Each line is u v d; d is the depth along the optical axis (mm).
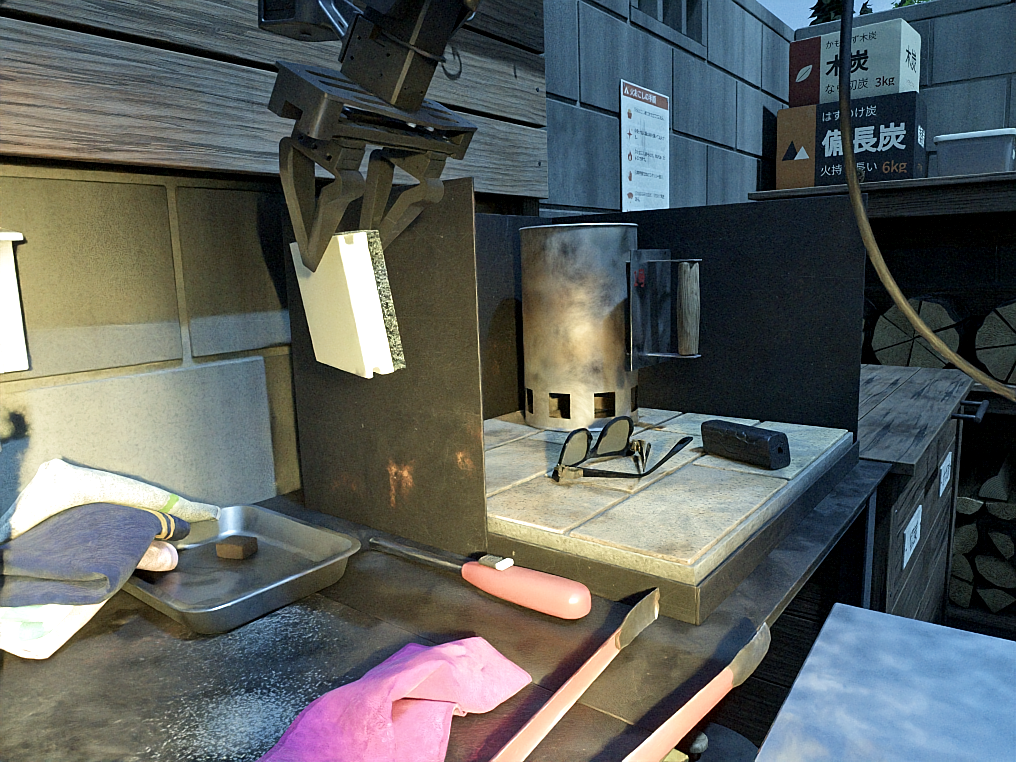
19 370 611
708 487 692
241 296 811
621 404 943
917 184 1732
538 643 501
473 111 992
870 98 1866
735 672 433
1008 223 1965
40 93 570
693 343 883
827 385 917
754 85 2030
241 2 701
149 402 736
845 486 818
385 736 375
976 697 425
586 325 910
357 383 716
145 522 578
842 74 266
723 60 1836
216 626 520
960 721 404
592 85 1355
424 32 395
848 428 908
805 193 1897
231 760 387
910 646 485
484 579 570
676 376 1047
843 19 263
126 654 500
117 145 620
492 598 572
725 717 1138
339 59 420
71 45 585
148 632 531
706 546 551
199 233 765
